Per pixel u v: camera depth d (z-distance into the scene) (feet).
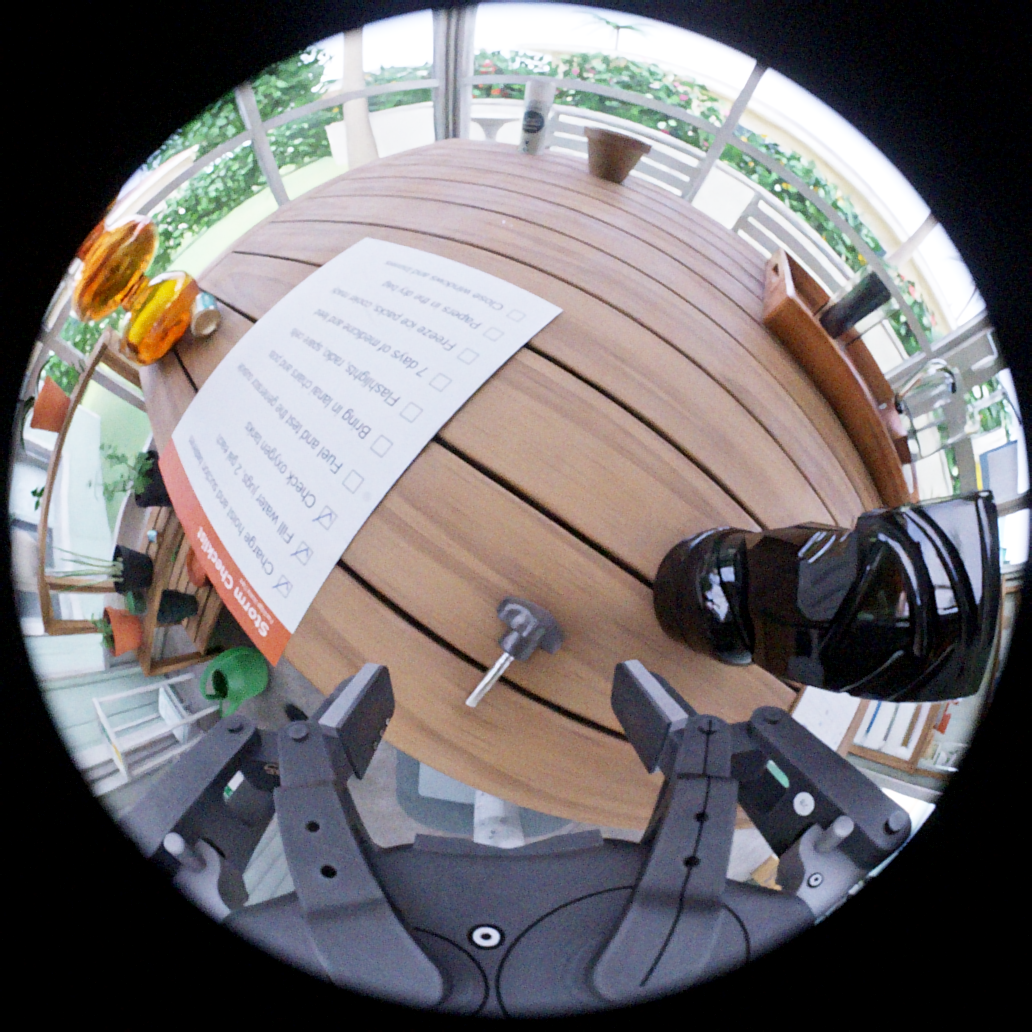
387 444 0.438
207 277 0.505
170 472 0.372
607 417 0.490
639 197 0.787
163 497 1.070
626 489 0.469
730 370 0.560
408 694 0.376
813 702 0.412
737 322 0.618
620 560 0.453
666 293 0.591
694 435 0.504
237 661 1.877
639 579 0.480
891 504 0.562
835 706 0.413
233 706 1.794
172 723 1.147
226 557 0.371
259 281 0.501
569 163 0.844
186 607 1.696
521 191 0.670
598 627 0.423
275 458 0.415
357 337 0.471
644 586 0.444
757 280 0.741
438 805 1.441
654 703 0.203
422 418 0.451
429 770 1.487
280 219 0.593
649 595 0.439
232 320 0.465
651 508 0.467
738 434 0.522
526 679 0.399
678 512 0.472
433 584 0.412
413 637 0.395
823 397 0.642
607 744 0.386
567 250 0.586
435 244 0.553
